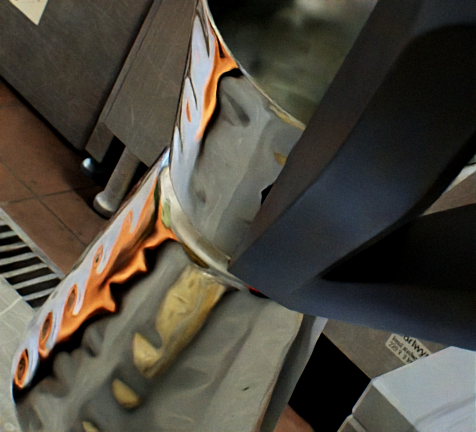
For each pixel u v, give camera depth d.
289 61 0.172
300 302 0.146
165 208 0.161
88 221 1.725
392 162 0.091
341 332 1.517
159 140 1.643
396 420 0.364
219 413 0.176
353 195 0.099
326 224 0.110
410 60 0.081
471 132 0.086
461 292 0.120
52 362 0.184
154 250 0.163
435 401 0.374
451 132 0.086
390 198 0.096
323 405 1.640
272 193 0.131
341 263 0.126
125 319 0.170
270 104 0.131
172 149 0.158
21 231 1.626
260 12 0.165
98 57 1.807
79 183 1.794
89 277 0.177
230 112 0.137
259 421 0.183
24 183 1.725
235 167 0.142
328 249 0.117
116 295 0.171
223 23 0.161
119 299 0.170
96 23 1.801
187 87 0.148
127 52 1.779
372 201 0.098
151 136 1.650
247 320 0.163
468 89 0.082
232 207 0.148
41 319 0.192
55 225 1.678
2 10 1.906
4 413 0.307
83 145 1.850
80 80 1.832
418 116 0.086
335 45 0.171
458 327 0.124
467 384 0.392
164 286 0.163
